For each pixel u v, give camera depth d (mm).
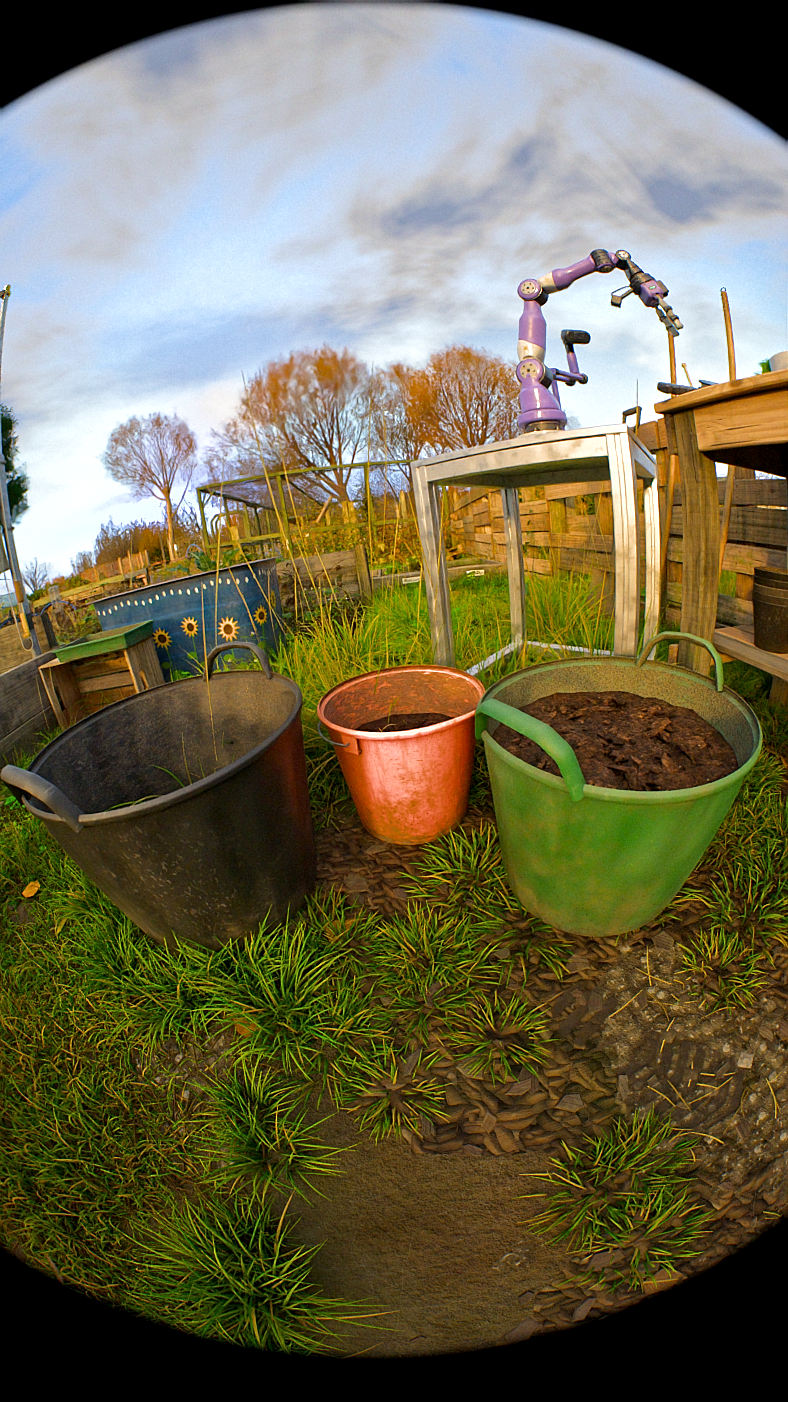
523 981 398
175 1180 156
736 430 430
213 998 383
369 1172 193
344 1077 310
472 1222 119
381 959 468
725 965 299
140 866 367
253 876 462
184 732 747
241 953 486
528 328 648
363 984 428
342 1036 362
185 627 1511
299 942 491
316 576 2658
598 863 356
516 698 613
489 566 3159
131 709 684
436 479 785
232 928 461
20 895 558
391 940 494
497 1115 239
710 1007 262
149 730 708
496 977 413
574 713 564
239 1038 357
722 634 731
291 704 642
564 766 321
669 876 346
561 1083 255
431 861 640
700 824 303
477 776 829
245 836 437
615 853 342
